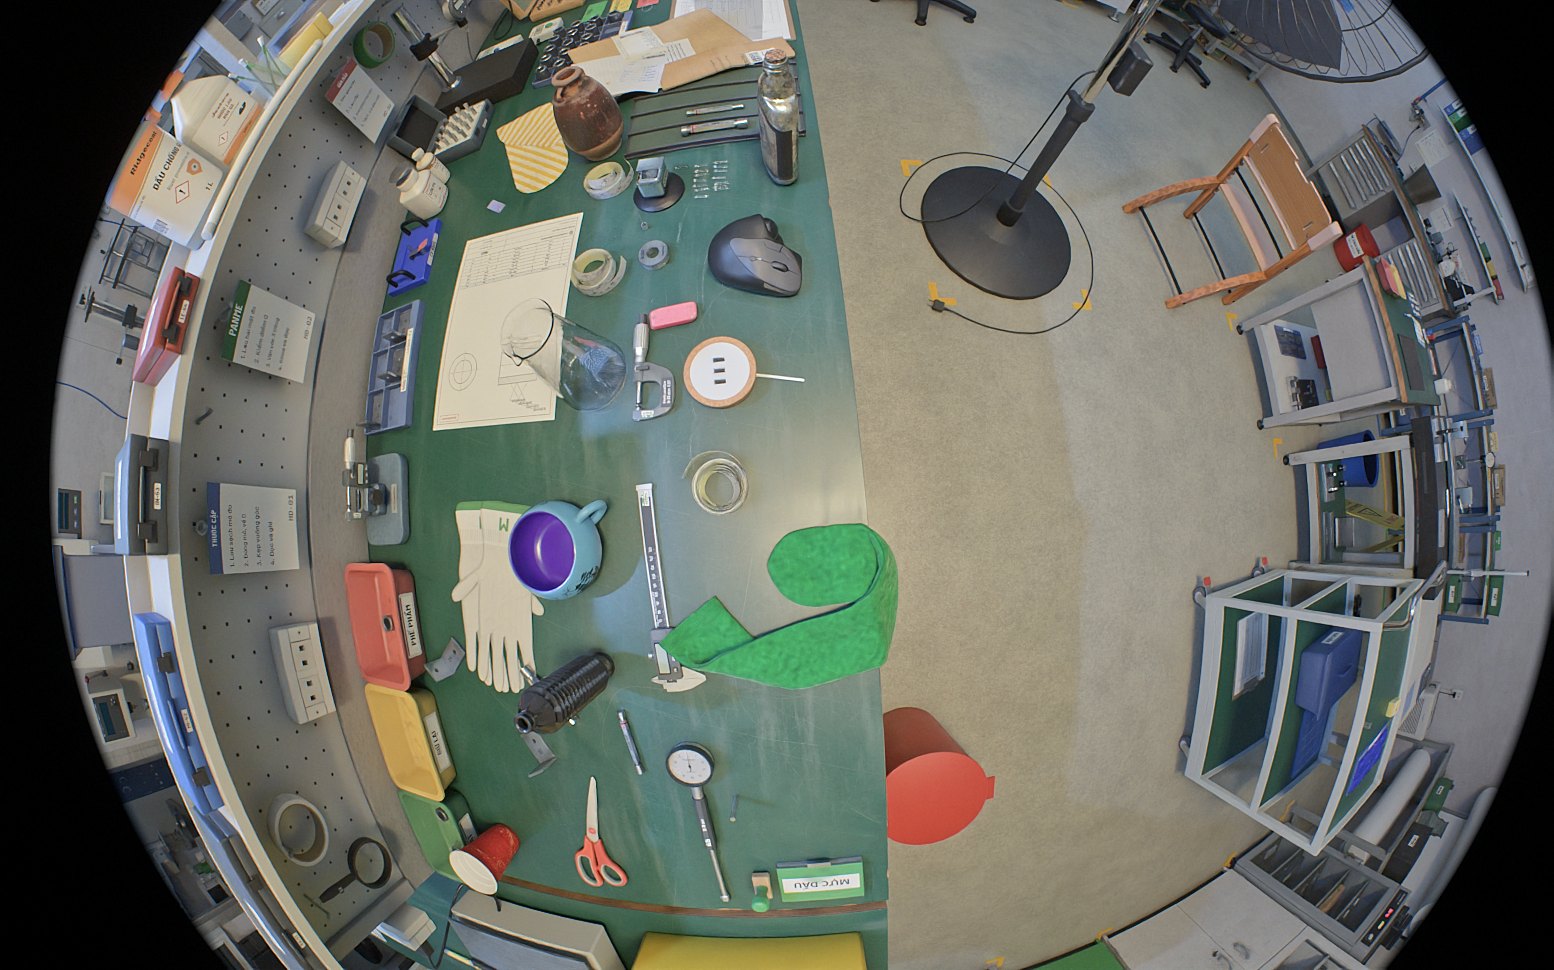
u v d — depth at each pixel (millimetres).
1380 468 1372
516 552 468
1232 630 1132
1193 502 1332
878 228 1378
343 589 435
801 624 492
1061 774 1262
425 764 477
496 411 519
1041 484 1328
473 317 527
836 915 477
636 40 551
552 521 505
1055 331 1363
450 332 524
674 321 517
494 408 519
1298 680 790
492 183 544
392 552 503
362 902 240
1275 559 1322
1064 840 1241
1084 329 1366
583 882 473
